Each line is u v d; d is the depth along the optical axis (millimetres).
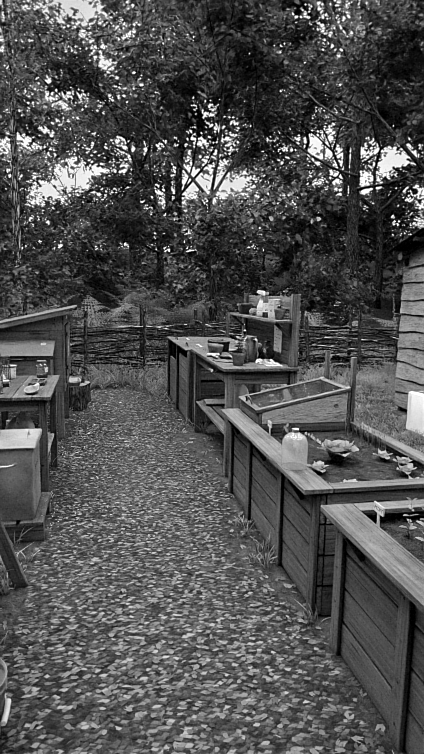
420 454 2867
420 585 1569
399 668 1711
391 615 1795
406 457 2957
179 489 3982
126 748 1722
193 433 5569
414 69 15520
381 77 14844
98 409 6610
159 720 1836
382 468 2806
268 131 15225
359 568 2020
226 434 4216
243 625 2368
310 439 3331
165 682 2015
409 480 2463
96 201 20483
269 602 2548
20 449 3048
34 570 2798
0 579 2597
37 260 14968
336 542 2158
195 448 5033
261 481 3226
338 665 2123
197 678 2039
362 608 2010
